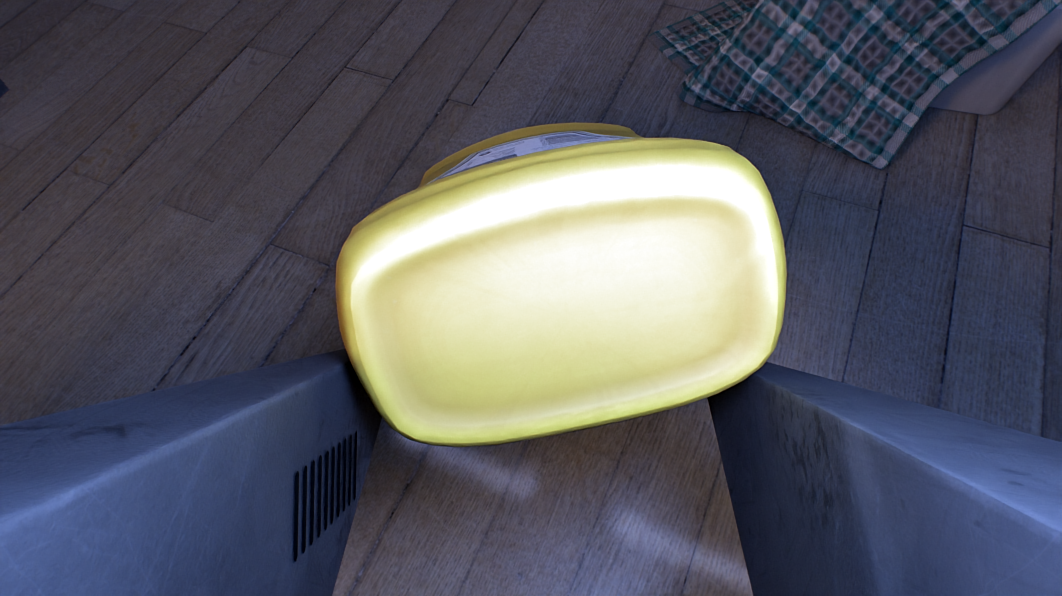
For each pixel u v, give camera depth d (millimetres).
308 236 428
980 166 420
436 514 328
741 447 105
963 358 352
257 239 430
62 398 378
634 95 477
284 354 383
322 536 92
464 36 527
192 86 518
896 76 399
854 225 402
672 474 330
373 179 451
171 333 396
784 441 86
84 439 55
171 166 472
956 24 370
